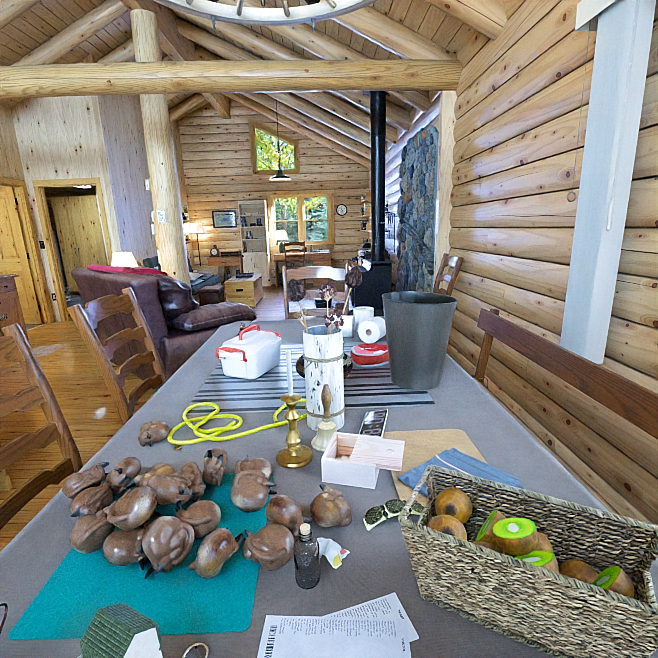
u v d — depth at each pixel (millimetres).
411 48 3154
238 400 1252
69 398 3191
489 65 2639
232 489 750
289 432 903
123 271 3034
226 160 8736
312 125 7128
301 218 9082
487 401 1176
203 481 847
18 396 1086
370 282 4483
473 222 3012
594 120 1453
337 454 933
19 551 661
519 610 480
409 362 1257
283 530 643
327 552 627
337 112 5583
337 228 9194
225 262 8811
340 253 9341
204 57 6063
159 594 580
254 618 543
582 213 1557
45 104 5303
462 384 1316
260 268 9062
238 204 8691
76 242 8579
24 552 661
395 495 787
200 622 536
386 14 3115
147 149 4556
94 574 617
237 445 991
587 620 431
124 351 3407
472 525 606
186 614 548
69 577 612
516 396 2429
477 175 2912
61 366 3990
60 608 559
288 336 1985
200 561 578
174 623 535
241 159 8741
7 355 1088
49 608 559
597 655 446
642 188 1420
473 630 515
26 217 5587
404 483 819
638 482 1480
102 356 1460
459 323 3384
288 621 536
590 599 415
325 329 1066
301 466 891
